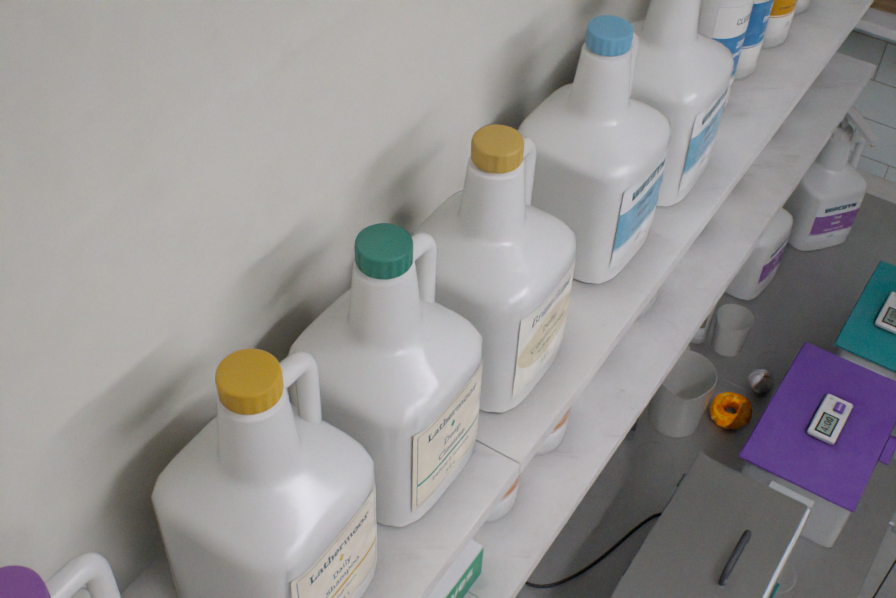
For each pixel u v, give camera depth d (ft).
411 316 3.119
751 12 5.016
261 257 3.269
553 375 3.950
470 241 3.494
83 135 2.430
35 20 2.184
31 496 2.809
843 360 6.997
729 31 4.752
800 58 5.433
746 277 7.800
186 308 3.048
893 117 8.322
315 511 2.846
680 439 7.068
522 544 4.596
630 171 3.916
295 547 2.793
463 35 3.780
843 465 6.423
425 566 3.395
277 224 3.268
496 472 3.648
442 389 3.184
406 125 3.700
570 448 4.950
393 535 3.468
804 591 6.333
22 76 2.215
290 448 2.802
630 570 5.594
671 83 4.246
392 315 3.072
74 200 2.491
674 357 5.353
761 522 5.820
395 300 3.040
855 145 8.061
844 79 7.064
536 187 4.098
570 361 3.999
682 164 4.456
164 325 2.992
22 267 2.440
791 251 8.346
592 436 5.001
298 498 2.835
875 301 7.470
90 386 2.827
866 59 8.164
